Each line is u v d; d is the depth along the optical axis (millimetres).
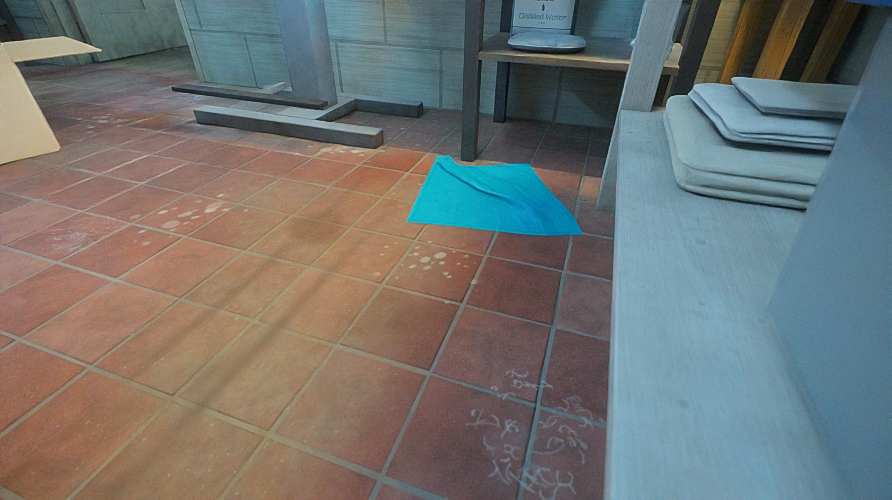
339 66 1708
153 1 2518
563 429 529
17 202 995
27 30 2184
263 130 1405
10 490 461
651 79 816
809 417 277
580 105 1479
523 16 1180
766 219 494
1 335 646
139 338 645
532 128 1492
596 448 509
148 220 934
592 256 841
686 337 335
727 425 272
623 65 966
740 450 258
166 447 501
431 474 479
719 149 536
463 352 629
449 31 1492
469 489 466
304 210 982
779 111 539
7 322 669
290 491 462
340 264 808
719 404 284
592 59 995
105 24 2293
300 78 1421
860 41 1075
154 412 541
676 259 424
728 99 622
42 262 801
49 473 476
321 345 638
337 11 1587
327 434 519
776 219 494
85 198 1016
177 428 522
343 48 1659
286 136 1391
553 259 831
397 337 653
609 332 668
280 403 553
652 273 404
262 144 1328
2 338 641
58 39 1405
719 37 1248
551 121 1545
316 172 1157
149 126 1458
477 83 1102
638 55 801
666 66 940
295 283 761
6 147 1169
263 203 1006
